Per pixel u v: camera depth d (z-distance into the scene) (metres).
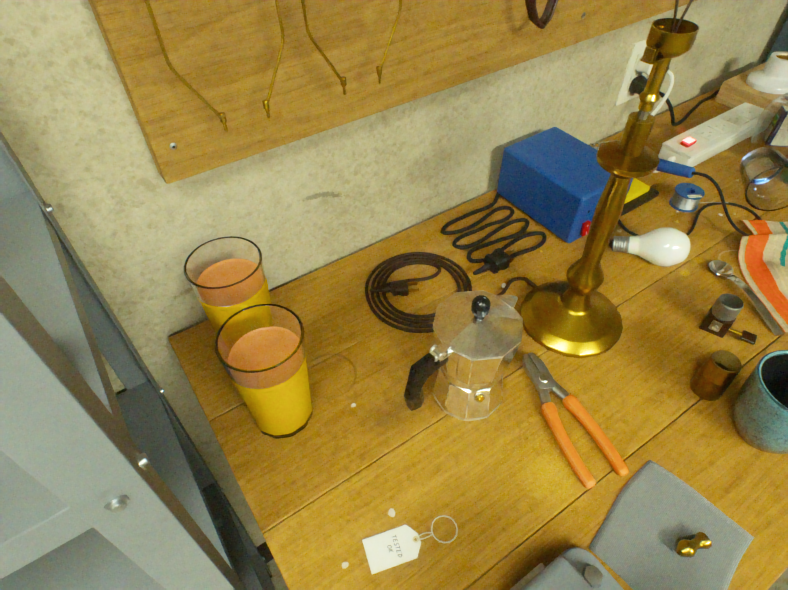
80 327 0.383
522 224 0.862
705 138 0.967
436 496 0.553
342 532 0.530
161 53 0.480
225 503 0.977
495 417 0.616
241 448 0.595
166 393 0.789
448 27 0.643
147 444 0.667
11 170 0.485
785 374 0.578
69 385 0.248
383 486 0.561
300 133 0.613
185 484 0.630
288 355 0.543
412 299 0.750
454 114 0.779
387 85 0.642
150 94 0.496
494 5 0.663
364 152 0.724
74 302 0.405
